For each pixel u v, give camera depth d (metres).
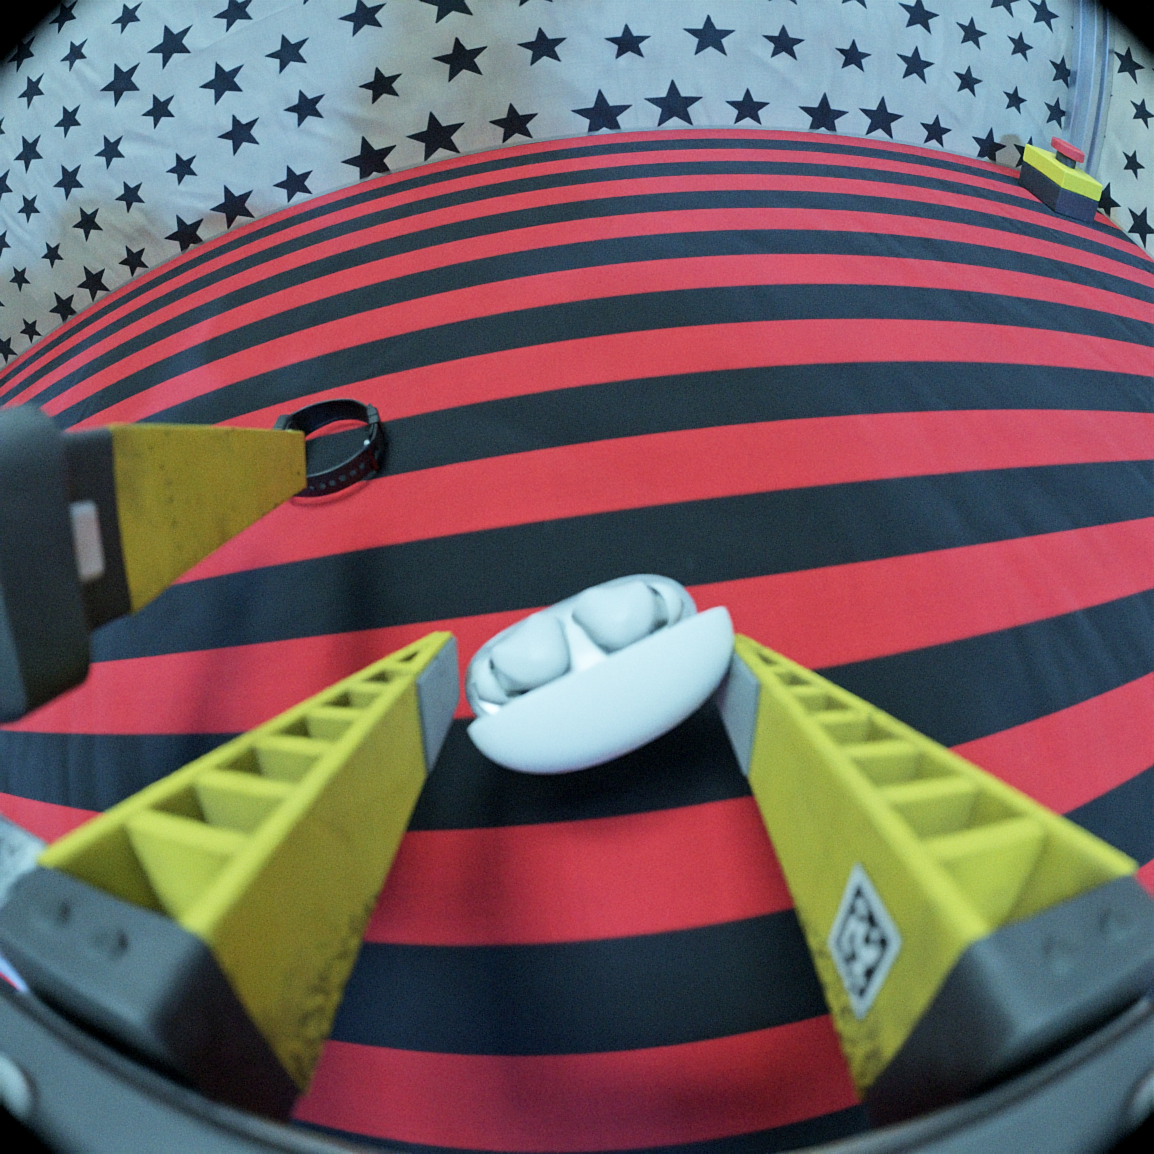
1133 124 0.235
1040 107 0.324
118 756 0.176
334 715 0.087
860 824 0.060
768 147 0.394
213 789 0.061
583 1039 0.123
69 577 0.053
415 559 0.206
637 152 0.396
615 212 0.331
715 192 0.340
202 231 0.440
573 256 0.303
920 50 0.314
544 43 0.347
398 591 0.200
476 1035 0.125
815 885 0.071
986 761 0.146
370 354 0.276
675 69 0.374
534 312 0.276
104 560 0.070
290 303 0.325
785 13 0.310
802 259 0.285
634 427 0.226
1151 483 0.186
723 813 0.152
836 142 0.408
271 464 0.143
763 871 0.142
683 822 0.152
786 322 0.254
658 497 0.208
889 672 0.165
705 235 0.305
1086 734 0.141
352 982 0.134
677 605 0.141
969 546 0.183
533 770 0.116
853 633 0.173
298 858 0.056
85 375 0.354
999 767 0.144
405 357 0.269
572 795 0.159
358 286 0.319
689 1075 0.114
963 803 0.061
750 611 0.182
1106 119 0.272
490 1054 0.122
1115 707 0.143
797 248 0.292
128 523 0.076
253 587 0.209
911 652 0.167
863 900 0.055
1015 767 0.142
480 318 0.279
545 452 0.225
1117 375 0.226
